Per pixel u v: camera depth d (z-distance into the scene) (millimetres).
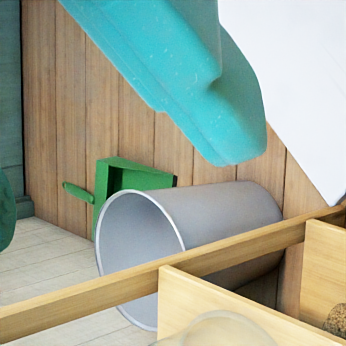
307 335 958
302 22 545
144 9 137
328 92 542
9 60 2025
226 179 1623
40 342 1483
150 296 1529
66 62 1927
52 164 2051
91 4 136
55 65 1964
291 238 1334
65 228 2064
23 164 2149
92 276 1785
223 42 168
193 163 1686
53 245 1956
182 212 1370
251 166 1569
